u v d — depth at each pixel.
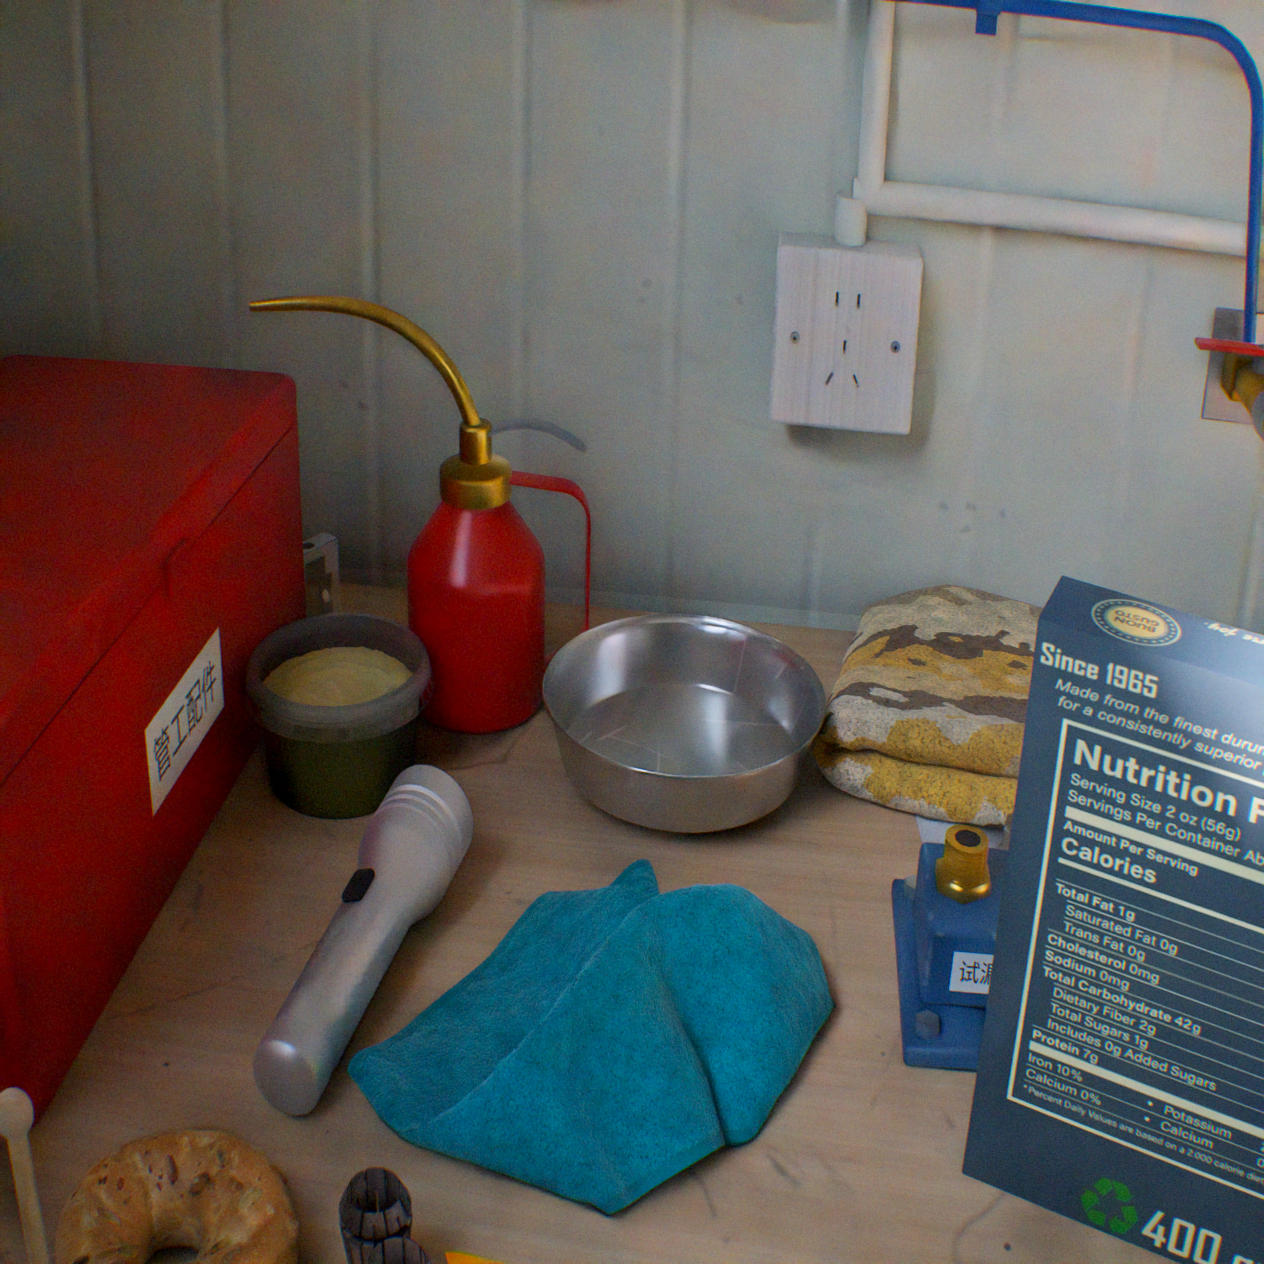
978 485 0.935
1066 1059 0.546
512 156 0.898
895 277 0.864
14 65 0.907
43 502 0.684
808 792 0.802
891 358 0.880
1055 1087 0.551
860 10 0.848
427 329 0.940
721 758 0.801
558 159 0.896
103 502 0.685
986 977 0.643
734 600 0.978
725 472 0.950
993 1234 0.559
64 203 0.935
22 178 0.932
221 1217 0.515
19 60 0.906
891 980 0.680
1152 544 0.935
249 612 0.785
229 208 0.927
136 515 0.675
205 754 0.737
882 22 0.833
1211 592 0.941
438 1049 0.623
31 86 0.911
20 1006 0.558
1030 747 0.518
